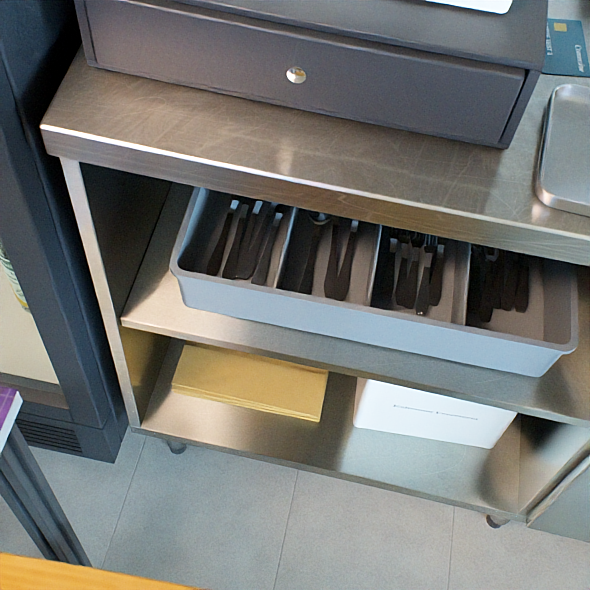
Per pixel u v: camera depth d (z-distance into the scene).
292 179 0.716
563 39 0.841
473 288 1.114
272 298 1.006
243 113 0.755
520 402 1.032
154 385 1.374
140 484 1.469
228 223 1.146
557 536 1.470
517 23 0.686
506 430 1.381
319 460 1.327
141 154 0.730
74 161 0.791
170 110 0.751
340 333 1.050
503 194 0.721
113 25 0.711
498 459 1.351
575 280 1.027
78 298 1.039
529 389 1.043
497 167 0.738
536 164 0.743
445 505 1.486
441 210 0.709
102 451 1.380
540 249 0.724
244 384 1.371
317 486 1.488
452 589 1.405
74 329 1.043
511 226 0.706
